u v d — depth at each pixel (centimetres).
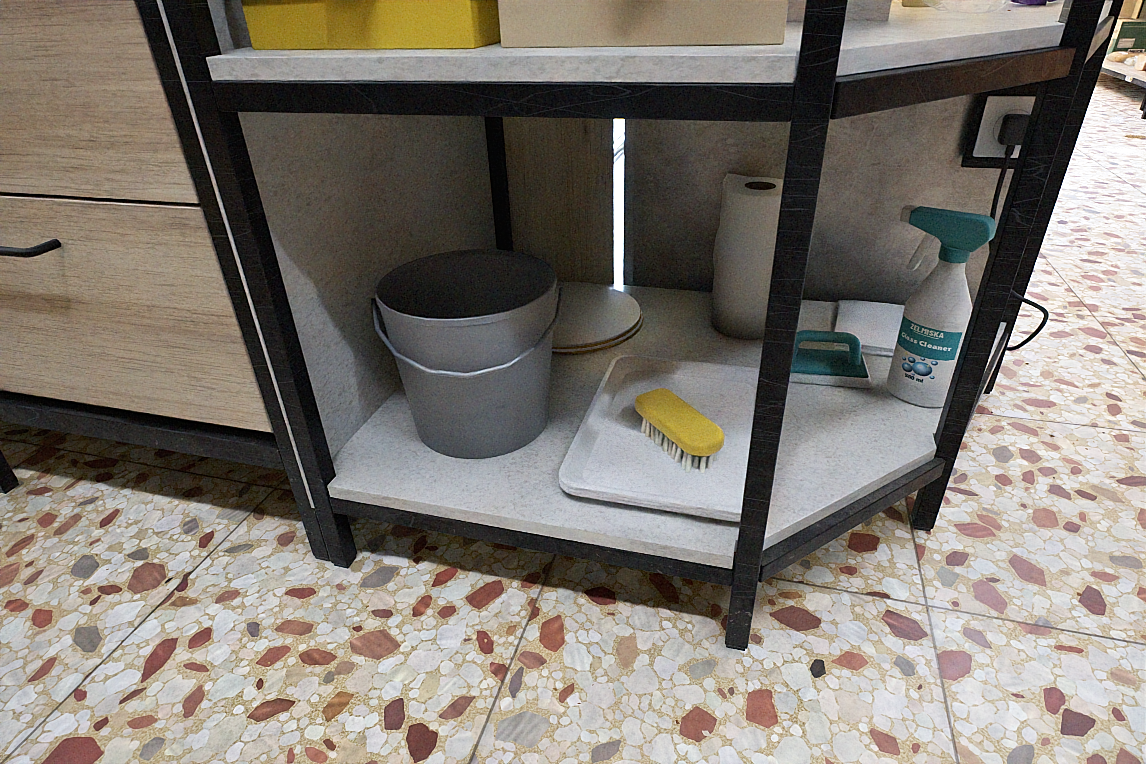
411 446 86.4
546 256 130.2
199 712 70.9
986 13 72.5
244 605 83.0
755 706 69.6
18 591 86.0
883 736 66.5
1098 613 78.0
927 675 72.0
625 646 76.3
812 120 46.3
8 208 72.0
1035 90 95.2
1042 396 116.9
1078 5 58.5
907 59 50.6
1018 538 88.5
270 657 76.4
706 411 88.8
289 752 66.9
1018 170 66.8
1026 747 65.1
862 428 86.7
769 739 66.6
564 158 119.5
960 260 80.9
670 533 71.7
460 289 91.5
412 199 97.0
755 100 46.7
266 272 66.6
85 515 98.0
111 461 109.0
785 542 72.5
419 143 97.1
